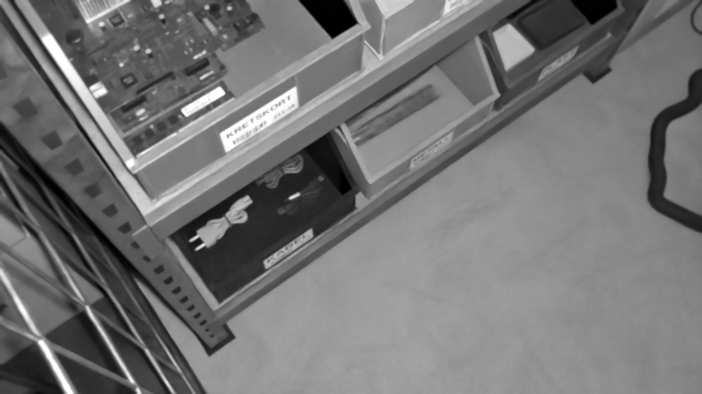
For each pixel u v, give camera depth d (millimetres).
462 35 891
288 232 1136
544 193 1436
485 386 1283
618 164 1464
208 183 781
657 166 1429
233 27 849
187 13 829
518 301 1346
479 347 1311
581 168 1459
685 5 1603
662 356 1309
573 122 1501
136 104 788
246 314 1331
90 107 653
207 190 780
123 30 832
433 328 1324
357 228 1281
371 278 1361
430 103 1332
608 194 1436
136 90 787
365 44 846
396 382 1284
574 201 1430
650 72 1553
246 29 848
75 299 635
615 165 1463
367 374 1289
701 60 1567
